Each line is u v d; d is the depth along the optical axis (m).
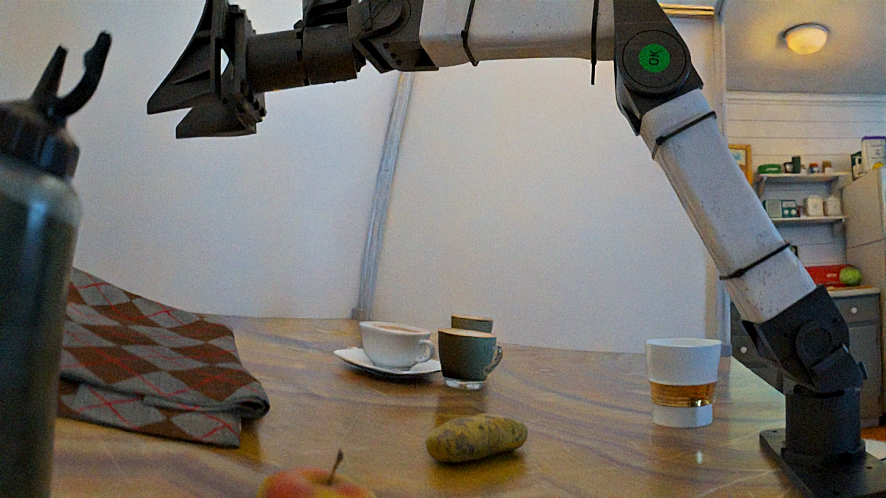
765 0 2.847
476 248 1.132
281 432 0.241
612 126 1.314
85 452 0.094
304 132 0.868
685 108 0.422
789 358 0.332
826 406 0.317
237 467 0.164
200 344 0.302
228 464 0.163
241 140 0.678
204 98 0.312
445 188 1.197
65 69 0.332
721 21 1.453
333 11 0.437
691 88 0.431
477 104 1.316
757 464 0.331
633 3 0.450
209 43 0.340
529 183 1.224
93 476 0.083
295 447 0.226
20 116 0.080
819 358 0.326
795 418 0.324
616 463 0.332
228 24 0.365
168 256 0.474
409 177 1.201
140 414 0.153
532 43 0.452
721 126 1.308
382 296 1.044
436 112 1.295
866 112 4.044
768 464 0.329
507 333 1.039
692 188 0.399
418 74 1.344
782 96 4.054
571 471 0.305
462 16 0.443
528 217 1.182
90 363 0.156
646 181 1.248
